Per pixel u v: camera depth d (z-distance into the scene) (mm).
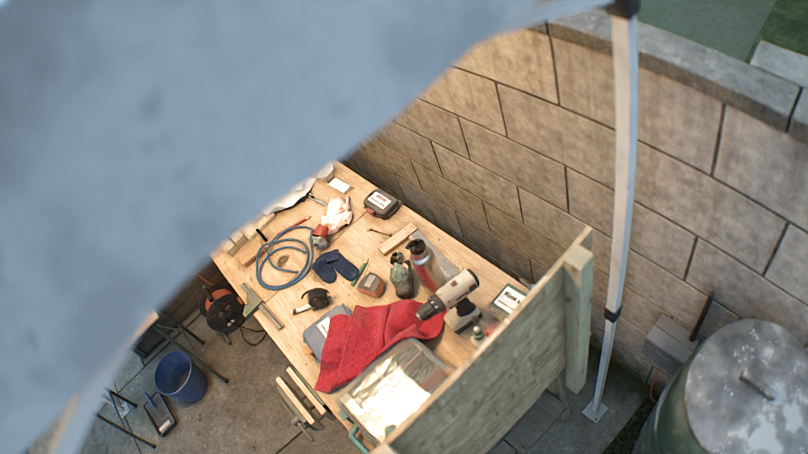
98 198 270
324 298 1654
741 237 955
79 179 256
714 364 899
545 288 915
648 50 865
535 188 1612
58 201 250
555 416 1697
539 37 1101
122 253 298
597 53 988
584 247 958
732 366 873
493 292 1516
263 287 1836
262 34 288
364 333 1516
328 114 347
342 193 2013
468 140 1744
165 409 2633
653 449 1092
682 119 908
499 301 1406
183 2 248
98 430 2680
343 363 1491
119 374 2938
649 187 1147
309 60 317
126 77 248
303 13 297
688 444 861
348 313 1595
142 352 2902
